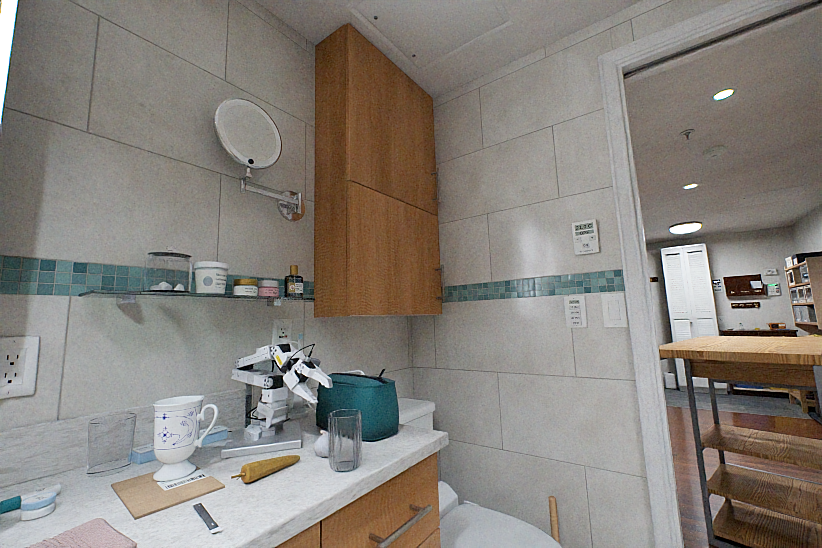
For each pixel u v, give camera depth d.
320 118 1.348
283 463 0.679
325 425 0.921
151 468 0.709
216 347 0.988
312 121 1.363
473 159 1.614
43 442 0.688
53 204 0.753
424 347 1.678
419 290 1.487
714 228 4.817
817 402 3.660
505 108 1.543
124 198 0.855
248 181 1.122
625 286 1.199
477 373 1.506
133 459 0.740
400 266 1.398
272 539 0.489
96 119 0.828
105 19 0.864
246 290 0.966
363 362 1.443
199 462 0.732
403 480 0.761
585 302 1.282
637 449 1.151
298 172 1.283
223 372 0.996
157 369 0.871
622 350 1.201
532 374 1.371
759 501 1.628
